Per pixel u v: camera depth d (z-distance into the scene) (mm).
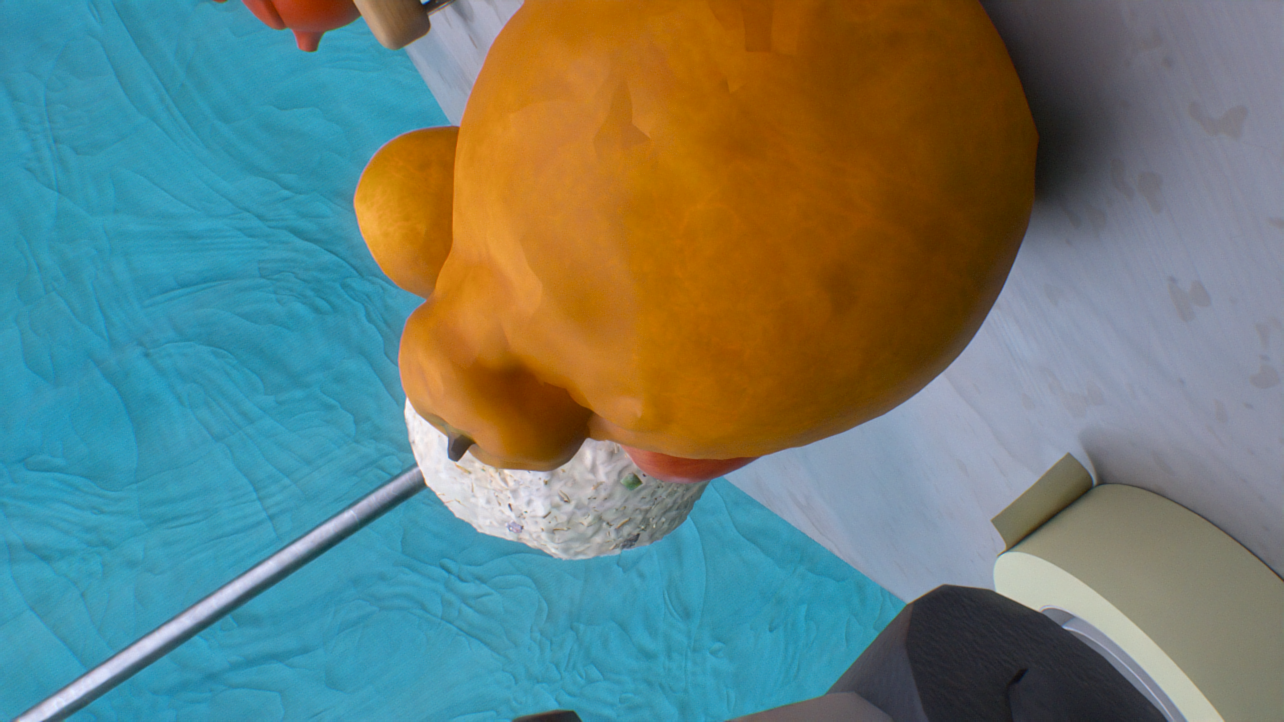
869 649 51
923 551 267
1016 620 53
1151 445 138
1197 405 124
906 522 265
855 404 107
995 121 100
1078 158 116
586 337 100
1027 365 156
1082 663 53
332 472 951
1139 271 119
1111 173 113
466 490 310
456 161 114
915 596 302
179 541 915
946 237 97
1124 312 126
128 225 877
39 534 898
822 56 90
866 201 92
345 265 927
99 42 871
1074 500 163
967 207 97
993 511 205
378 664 986
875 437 246
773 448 118
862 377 102
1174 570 133
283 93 907
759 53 89
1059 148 118
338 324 940
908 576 296
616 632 1033
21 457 881
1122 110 105
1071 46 107
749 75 89
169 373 909
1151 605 131
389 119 926
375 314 948
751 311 95
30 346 861
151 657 595
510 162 100
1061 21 106
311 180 913
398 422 968
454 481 310
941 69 95
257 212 907
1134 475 147
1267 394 111
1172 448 134
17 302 857
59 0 857
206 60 890
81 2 863
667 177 91
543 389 109
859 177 91
